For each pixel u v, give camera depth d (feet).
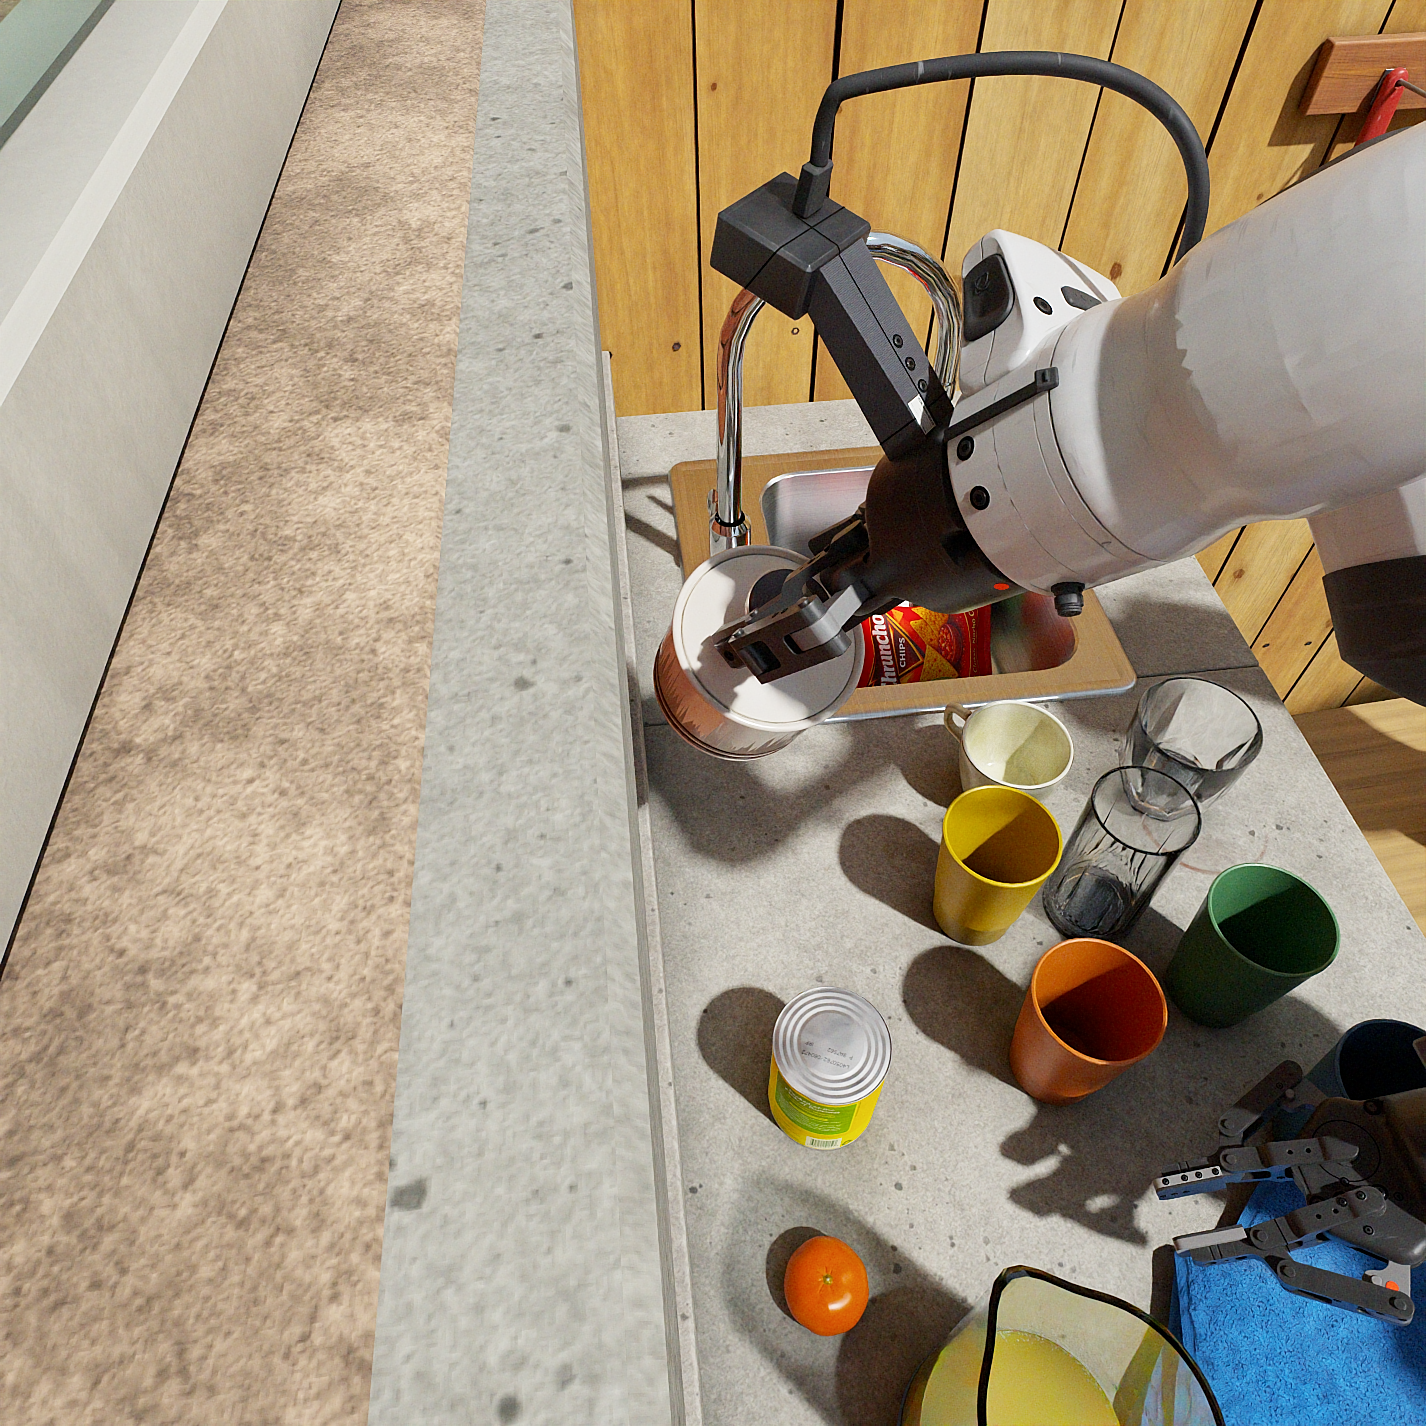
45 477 0.601
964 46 3.262
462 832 0.585
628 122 3.323
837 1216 2.178
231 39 0.986
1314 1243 1.773
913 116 3.413
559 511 0.763
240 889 0.559
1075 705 3.061
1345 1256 2.080
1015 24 3.234
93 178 0.716
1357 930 2.589
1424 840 3.121
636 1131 0.489
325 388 0.861
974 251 1.195
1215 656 3.181
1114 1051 2.254
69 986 0.524
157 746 0.622
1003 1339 1.824
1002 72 1.037
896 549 1.263
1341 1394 1.885
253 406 0.845
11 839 0.537
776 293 1.186
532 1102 0.489
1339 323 0.784
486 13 1.449
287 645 0.674
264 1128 0.479
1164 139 3.574
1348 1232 1.709
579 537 0.744
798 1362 2.012
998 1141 2.272
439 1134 0.480
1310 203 0.814
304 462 0.797
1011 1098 2.331
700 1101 2.333
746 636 1.397
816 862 2.726
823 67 3.259
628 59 3.179
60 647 0.599
